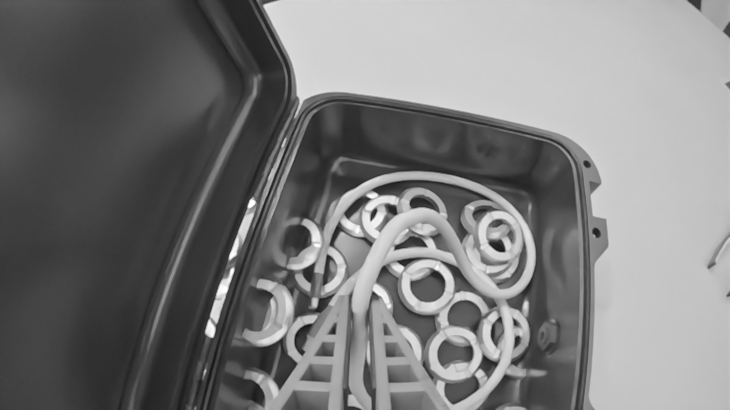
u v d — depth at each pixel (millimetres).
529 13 420
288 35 386
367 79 343
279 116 220
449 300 225
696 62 405
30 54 83
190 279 165
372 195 269
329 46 372
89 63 110
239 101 215
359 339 132
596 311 227
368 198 272
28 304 89
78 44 103
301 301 235
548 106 328
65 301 106
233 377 164
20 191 87
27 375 83
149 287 154
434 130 240
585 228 186
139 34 133
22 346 83
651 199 273
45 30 86
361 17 401
